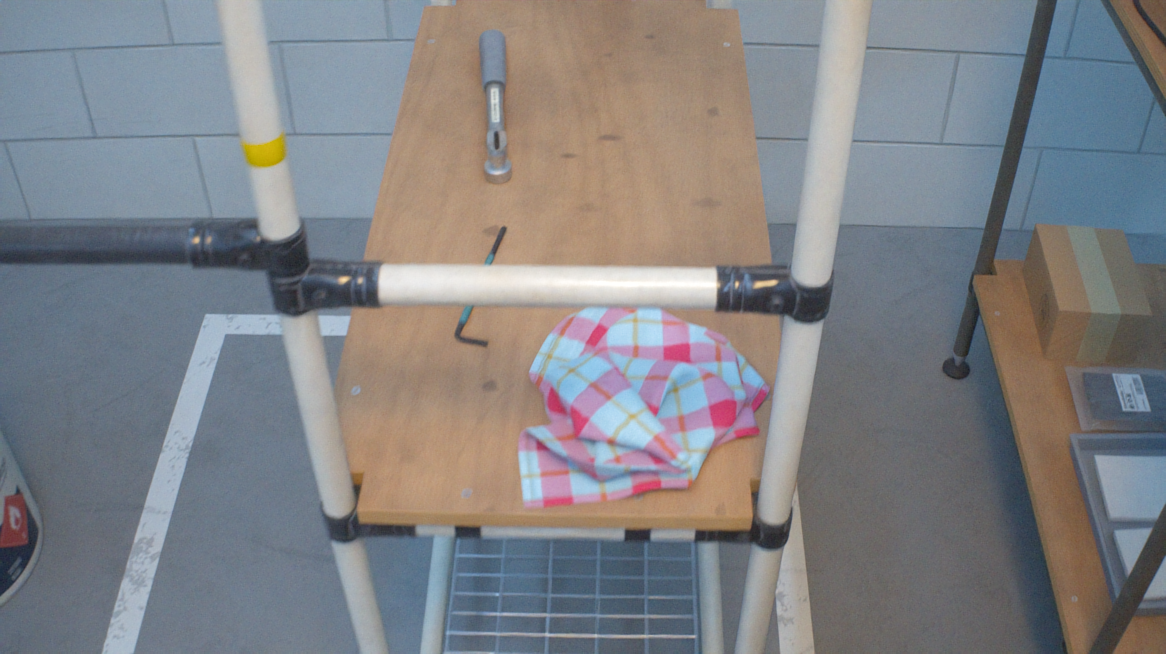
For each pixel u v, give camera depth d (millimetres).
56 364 2226
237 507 2002
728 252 1263
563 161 1368
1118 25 1429
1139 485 1715
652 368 1106
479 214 1303
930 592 1895
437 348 1164
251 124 779
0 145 2390
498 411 1109
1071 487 1732
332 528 1056
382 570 1921
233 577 1904
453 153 1378
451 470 1061
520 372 1143
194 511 1994
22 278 2394
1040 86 2277
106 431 2112
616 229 1287
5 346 2258
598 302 879
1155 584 1593
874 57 2247
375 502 1036
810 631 1846
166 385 2192
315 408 957
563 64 1506
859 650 1823
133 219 2522
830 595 1893
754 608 1131
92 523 1970
